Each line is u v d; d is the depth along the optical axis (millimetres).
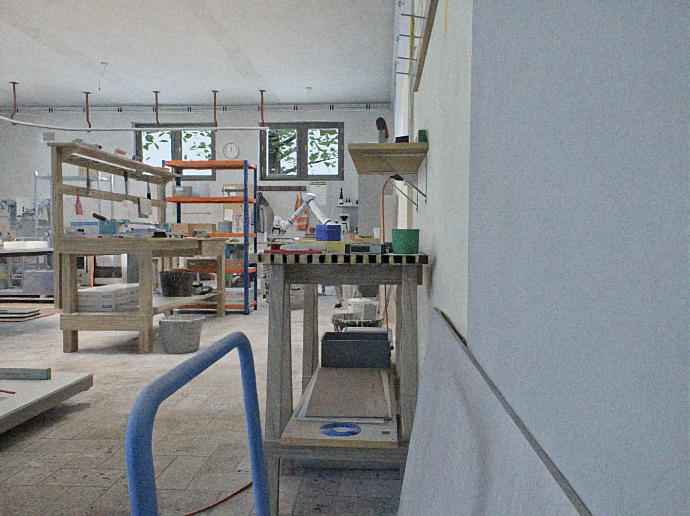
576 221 358
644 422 266
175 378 595
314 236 6847
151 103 9418
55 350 3661
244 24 5913
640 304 269
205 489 1651
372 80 7956
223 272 5173
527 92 485
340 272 1559
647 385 262
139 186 9689
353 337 2414
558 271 394
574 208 362
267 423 1509
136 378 2934
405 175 2358
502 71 589
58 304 3590
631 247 279
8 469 1807
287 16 5692
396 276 1546
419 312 2084
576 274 357
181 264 5612
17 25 6055
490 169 649
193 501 1577
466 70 924
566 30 384
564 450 381
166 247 3867
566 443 376
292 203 9466
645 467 265
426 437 1036
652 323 258
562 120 389
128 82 8164
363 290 7066
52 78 8035
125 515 1503
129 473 509
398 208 4297
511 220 539
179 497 1602
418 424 1196
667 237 245
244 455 1902
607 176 310
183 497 1602
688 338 228
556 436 398
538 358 443
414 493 1077
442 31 1327
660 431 251
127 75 7821
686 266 230
